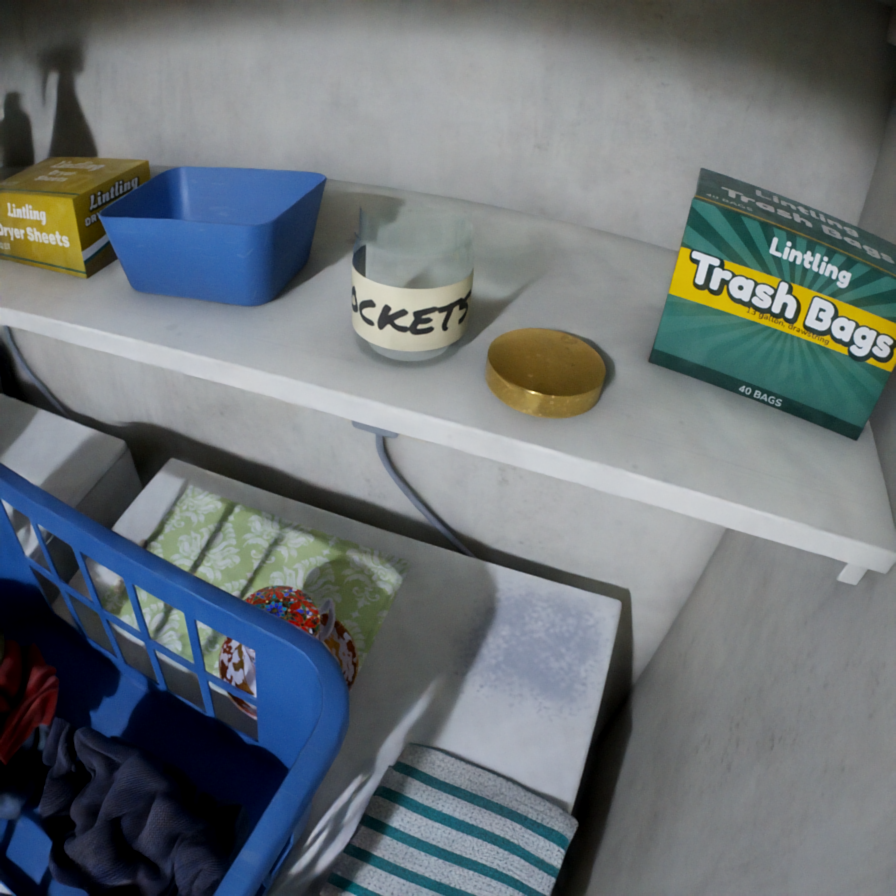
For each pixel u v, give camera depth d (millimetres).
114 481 958
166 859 442
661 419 378
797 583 472
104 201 449
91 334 415
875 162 434
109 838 419
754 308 363
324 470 940
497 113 541
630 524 814
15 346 1026
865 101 402
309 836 569
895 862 193
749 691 498
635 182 542
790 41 398
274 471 981
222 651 695
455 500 890
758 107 451
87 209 435
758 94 443
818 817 289
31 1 548
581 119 520
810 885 256
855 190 460
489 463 827
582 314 459
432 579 823
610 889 645
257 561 819
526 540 895
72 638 692
